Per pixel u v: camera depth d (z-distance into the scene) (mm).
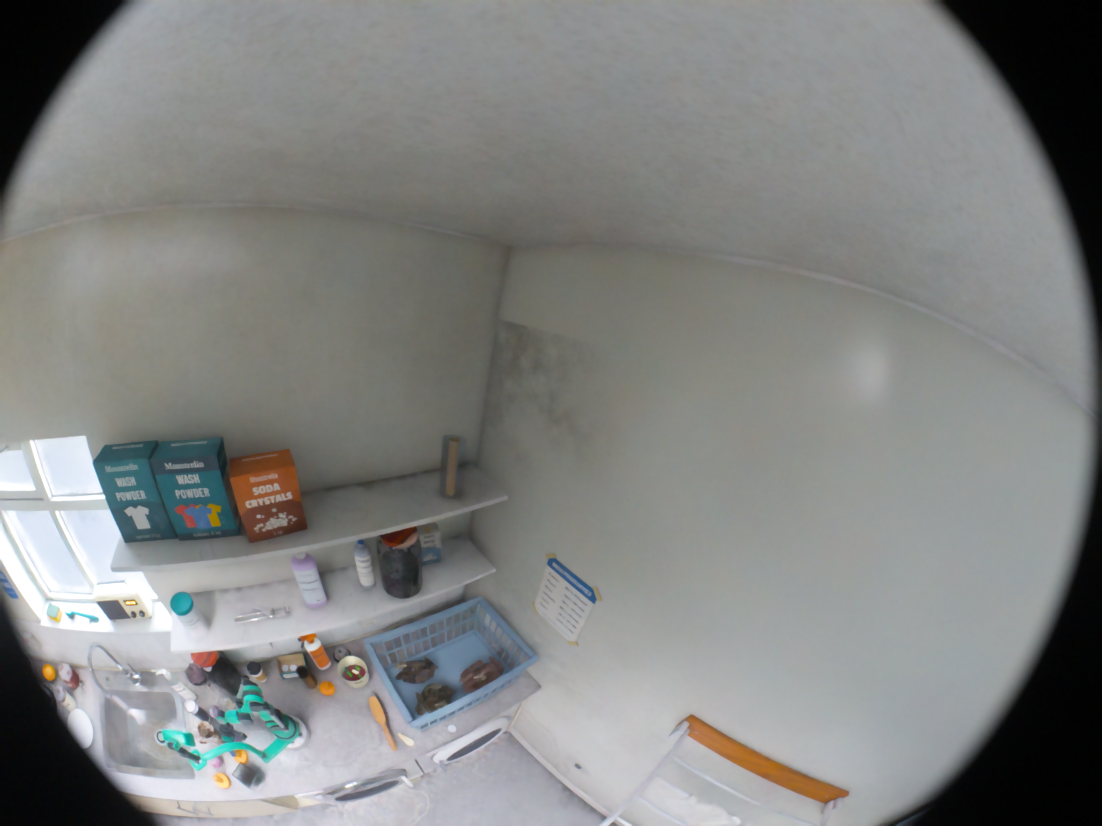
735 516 541
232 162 249
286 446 728
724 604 541
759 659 454
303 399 732
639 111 185
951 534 189
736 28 67
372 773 497
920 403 267
